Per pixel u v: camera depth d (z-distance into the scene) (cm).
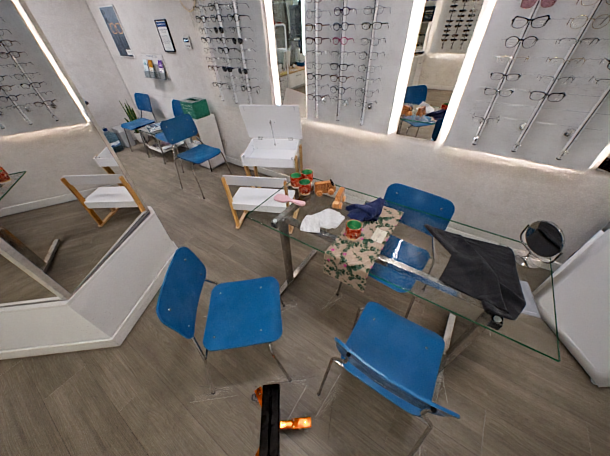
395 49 163.4
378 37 164.9
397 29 156.7
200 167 356.9
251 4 201.4
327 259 123.7
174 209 280.7
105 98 395.8
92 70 371.3
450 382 140.5
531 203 177.1
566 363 145.2
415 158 206.0
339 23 173.2
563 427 123.7
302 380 144.6
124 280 166.2
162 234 199.8
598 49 117.7
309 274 202.8
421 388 101.3
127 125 377.7
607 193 151.3
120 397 142.1
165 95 361.9
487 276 104.6
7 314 131.3
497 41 135.0
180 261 116.6
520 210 183.7
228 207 279.0
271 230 246.1
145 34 309.8
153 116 418.2
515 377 141.0
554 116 139.0
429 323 167.1
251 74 241.5
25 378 152.1
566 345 149.7
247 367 151.3
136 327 174.3
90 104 383.2
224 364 153.1
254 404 136.7
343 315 174.2
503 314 92.5
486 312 94.0
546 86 134.2
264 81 237.5
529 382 138.8
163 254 202.6
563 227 174.4
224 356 156.8
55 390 146.4
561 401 131.7
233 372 149.5
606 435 120.7
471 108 158.4
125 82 406.3
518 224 190.0
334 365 149.9
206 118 312.7
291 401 137.0
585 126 125.3
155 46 312.1
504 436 122.1
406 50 167.4
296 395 139.1
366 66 179.2
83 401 141.4
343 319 172.0
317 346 158.9
